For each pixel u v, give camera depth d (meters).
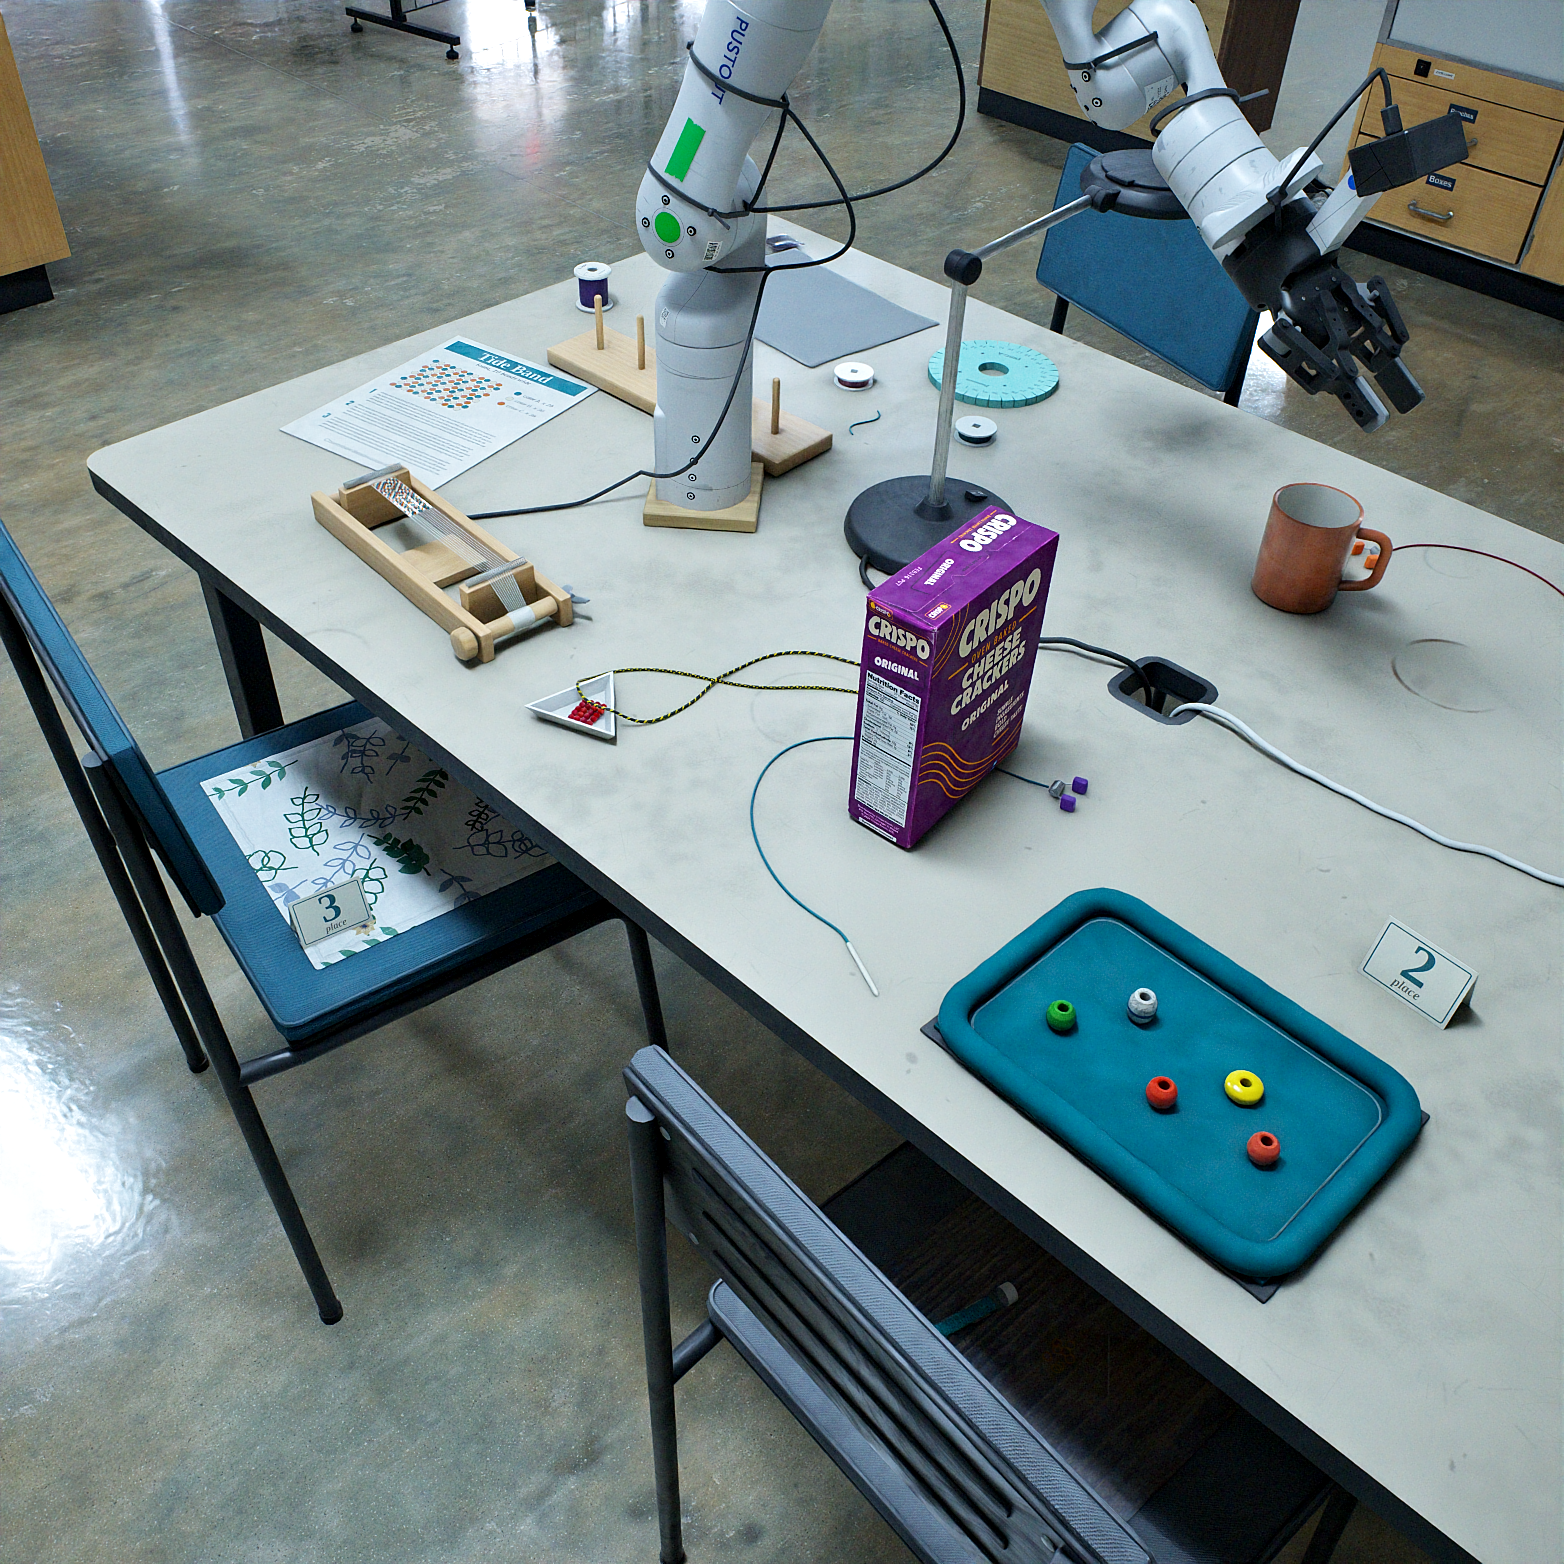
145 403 3.144
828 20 5.296
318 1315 1.661
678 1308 1.681
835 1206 1.250
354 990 1.405
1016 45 4.423
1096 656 1.365
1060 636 1.386
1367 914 1.137
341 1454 1.550
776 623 1.387
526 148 4.291
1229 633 1.398
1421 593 1.457
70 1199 1.758
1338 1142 0.974
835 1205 1.251
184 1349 1.628
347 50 4.887
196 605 2.626
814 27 1.176
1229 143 1.114
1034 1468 0.741
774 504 1.539
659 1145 0.938
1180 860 1.174
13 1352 1.619
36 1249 1.709
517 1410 1.590
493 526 1.492
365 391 1.682
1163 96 1.158
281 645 2.550
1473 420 3.271
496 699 1.293
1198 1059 1.021
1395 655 1.381
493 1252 1.725
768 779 1.228
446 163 4.187
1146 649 1.376
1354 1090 1.005
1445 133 1.017
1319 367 1.093
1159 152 1.142
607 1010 1.991
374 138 4.312
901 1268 1.206
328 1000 1.394
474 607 1.337
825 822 1.193
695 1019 1.984
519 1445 1.563
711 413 1.425
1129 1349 1.161
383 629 1.362
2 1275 1.685
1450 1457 0.832
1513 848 1.196
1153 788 1.235
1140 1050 1.025
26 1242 1.715
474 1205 1.769
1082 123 4.402
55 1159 1.797
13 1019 1.949
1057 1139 0.977
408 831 1.556
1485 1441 0.839
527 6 5.307
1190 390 1.751
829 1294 0.817
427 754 1.276
